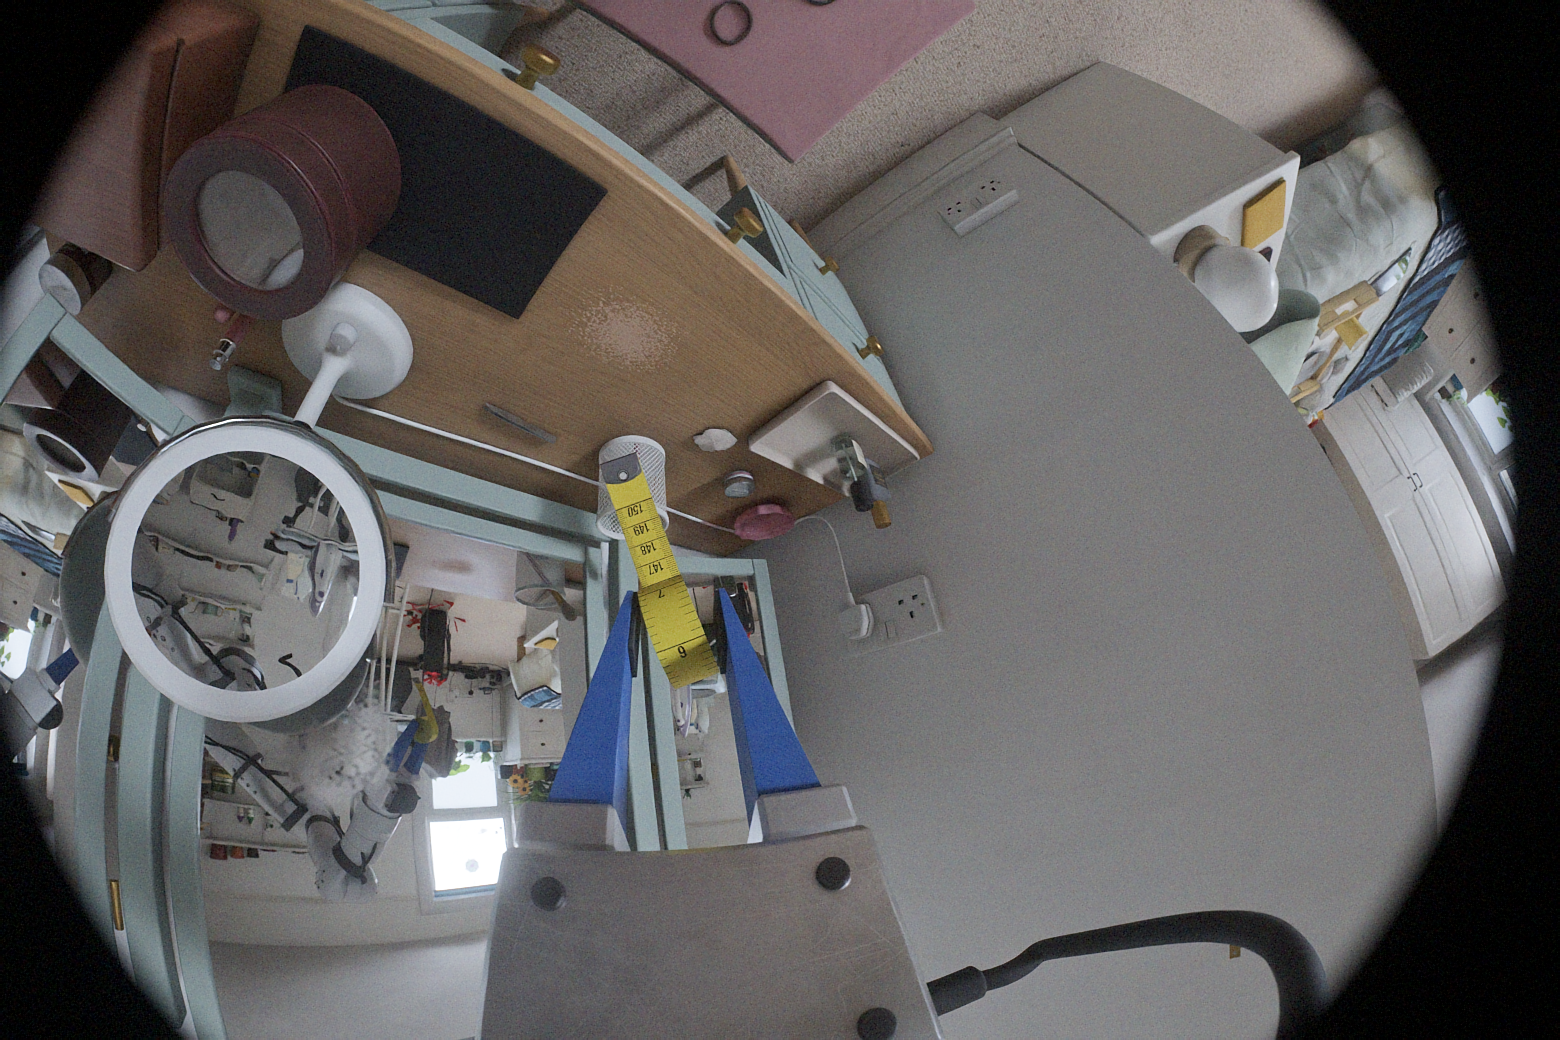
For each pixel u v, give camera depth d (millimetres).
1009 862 383
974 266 649
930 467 632
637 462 202
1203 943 178
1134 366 436
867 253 842
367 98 133
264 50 76
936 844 454
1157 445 402
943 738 503
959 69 595
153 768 111
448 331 308
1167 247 449
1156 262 419
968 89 635
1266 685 248
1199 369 369
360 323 251
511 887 51
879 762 553
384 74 126
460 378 356
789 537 791
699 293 328
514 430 437
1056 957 52
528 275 279
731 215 608
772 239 510
